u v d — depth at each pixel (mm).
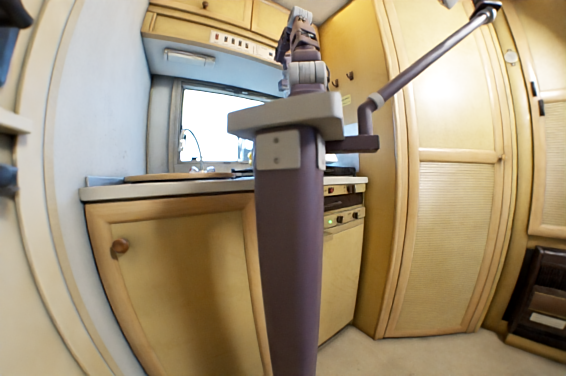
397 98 572
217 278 372
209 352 352
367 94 671
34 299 77
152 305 279
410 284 629
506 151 453
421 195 594
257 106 181
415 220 599
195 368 324
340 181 601
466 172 528
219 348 369
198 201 336
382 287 667
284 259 198
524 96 385
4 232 60
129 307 245
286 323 209
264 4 628
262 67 737
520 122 424
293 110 168
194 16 469
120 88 338
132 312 249
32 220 93
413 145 576
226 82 845
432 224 588
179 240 321
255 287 426
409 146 582
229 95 982
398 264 629
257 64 709
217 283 372
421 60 219
